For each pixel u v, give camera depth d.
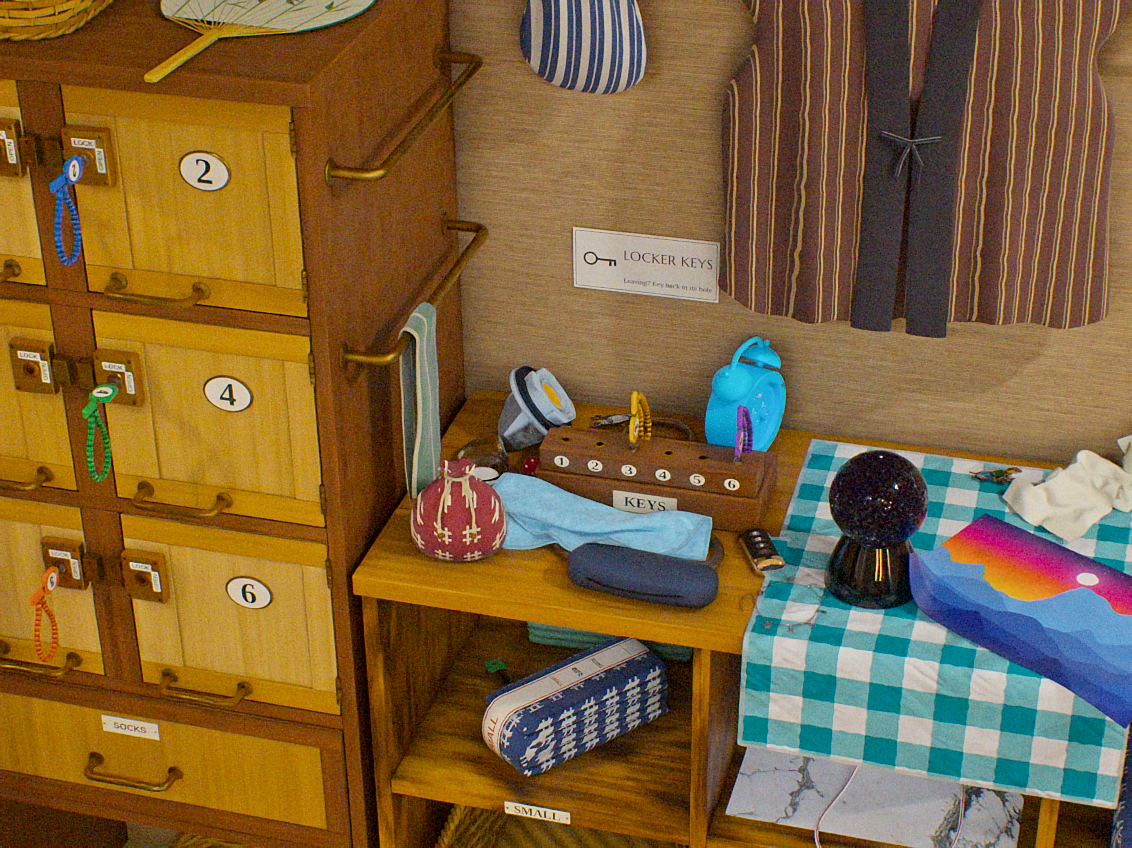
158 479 2.271
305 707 2.371
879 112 2.180
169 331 2.172
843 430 2.483
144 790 2.506
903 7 2.123
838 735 2.158
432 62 2.322
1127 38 2.169
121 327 2.187
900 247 2.266
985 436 2.435
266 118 2.019
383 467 2.335
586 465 2.319
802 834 2.301
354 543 2.275
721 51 2.298
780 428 2.492
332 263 2.108
